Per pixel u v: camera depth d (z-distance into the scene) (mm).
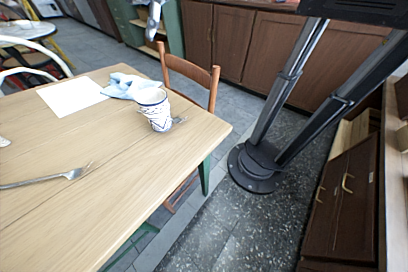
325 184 926
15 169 329
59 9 4538
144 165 338
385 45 437
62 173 313
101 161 344
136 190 299
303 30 564
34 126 416
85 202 284
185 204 968
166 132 411
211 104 564
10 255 234
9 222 263
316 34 560
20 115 445
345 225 601
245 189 1022
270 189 1005
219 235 861
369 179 626
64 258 231
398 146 660
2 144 363
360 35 1022
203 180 732
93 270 232
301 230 893
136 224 265
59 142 380
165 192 297
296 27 1203
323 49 1176
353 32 1033
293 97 1535
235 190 1037
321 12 476
